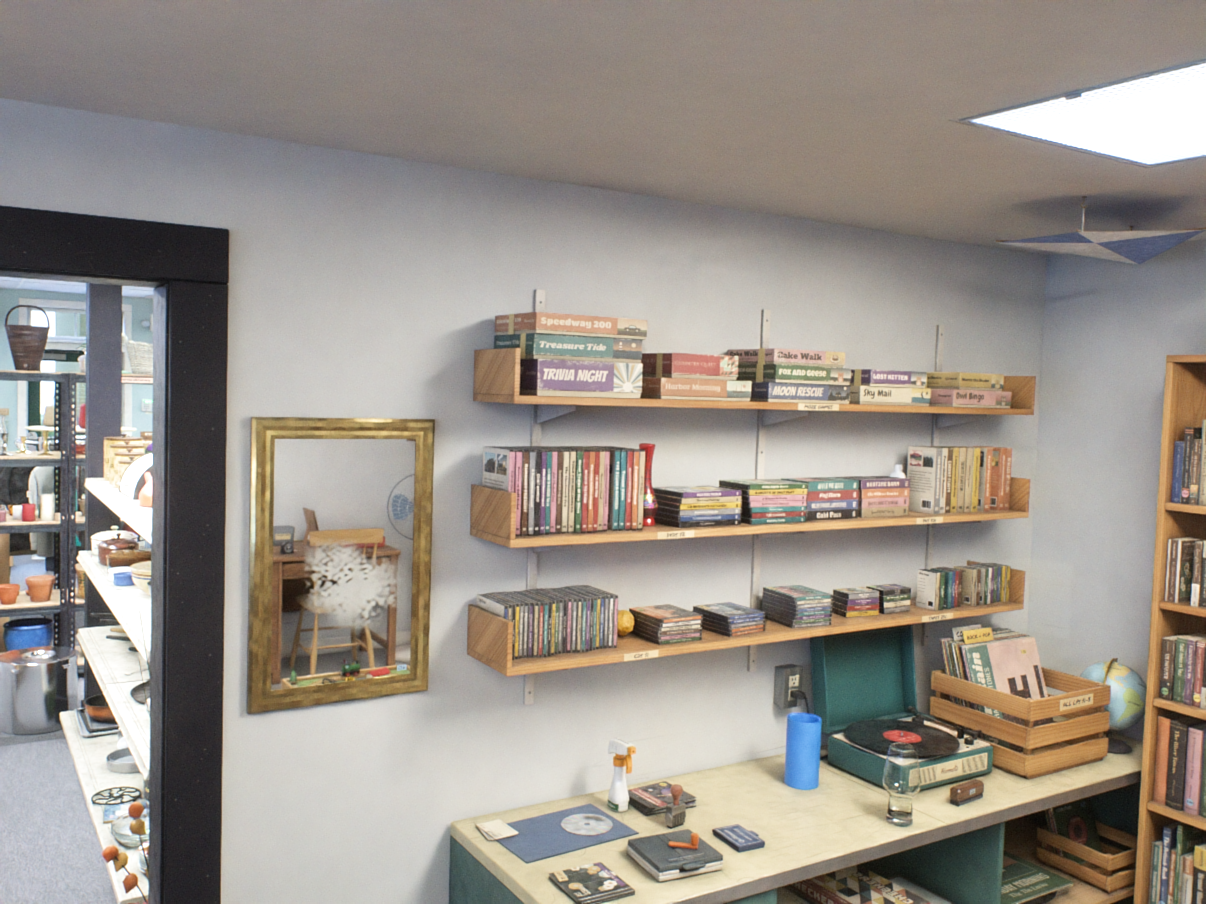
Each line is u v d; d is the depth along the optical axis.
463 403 2.419
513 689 2.534
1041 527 3.516
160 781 2.129
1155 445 3.183
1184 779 2.840
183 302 2.068
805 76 1.622
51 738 5.226
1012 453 3.465
